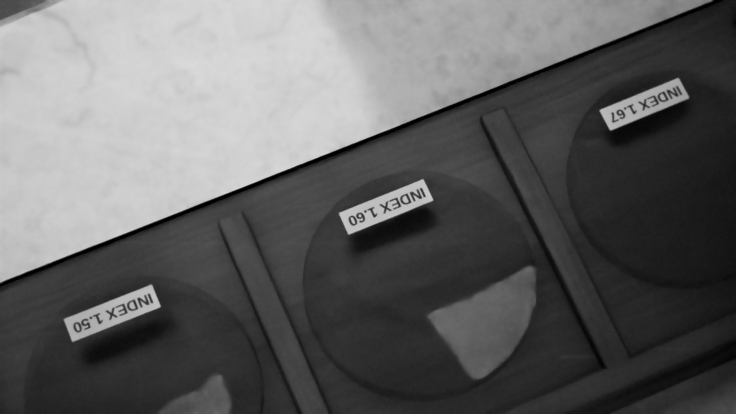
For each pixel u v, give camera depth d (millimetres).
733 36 541
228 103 548
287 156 541
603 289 509
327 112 546
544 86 535
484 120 526
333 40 556
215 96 549
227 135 544
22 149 543
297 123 545
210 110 547
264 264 509
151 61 554
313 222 519
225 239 512
